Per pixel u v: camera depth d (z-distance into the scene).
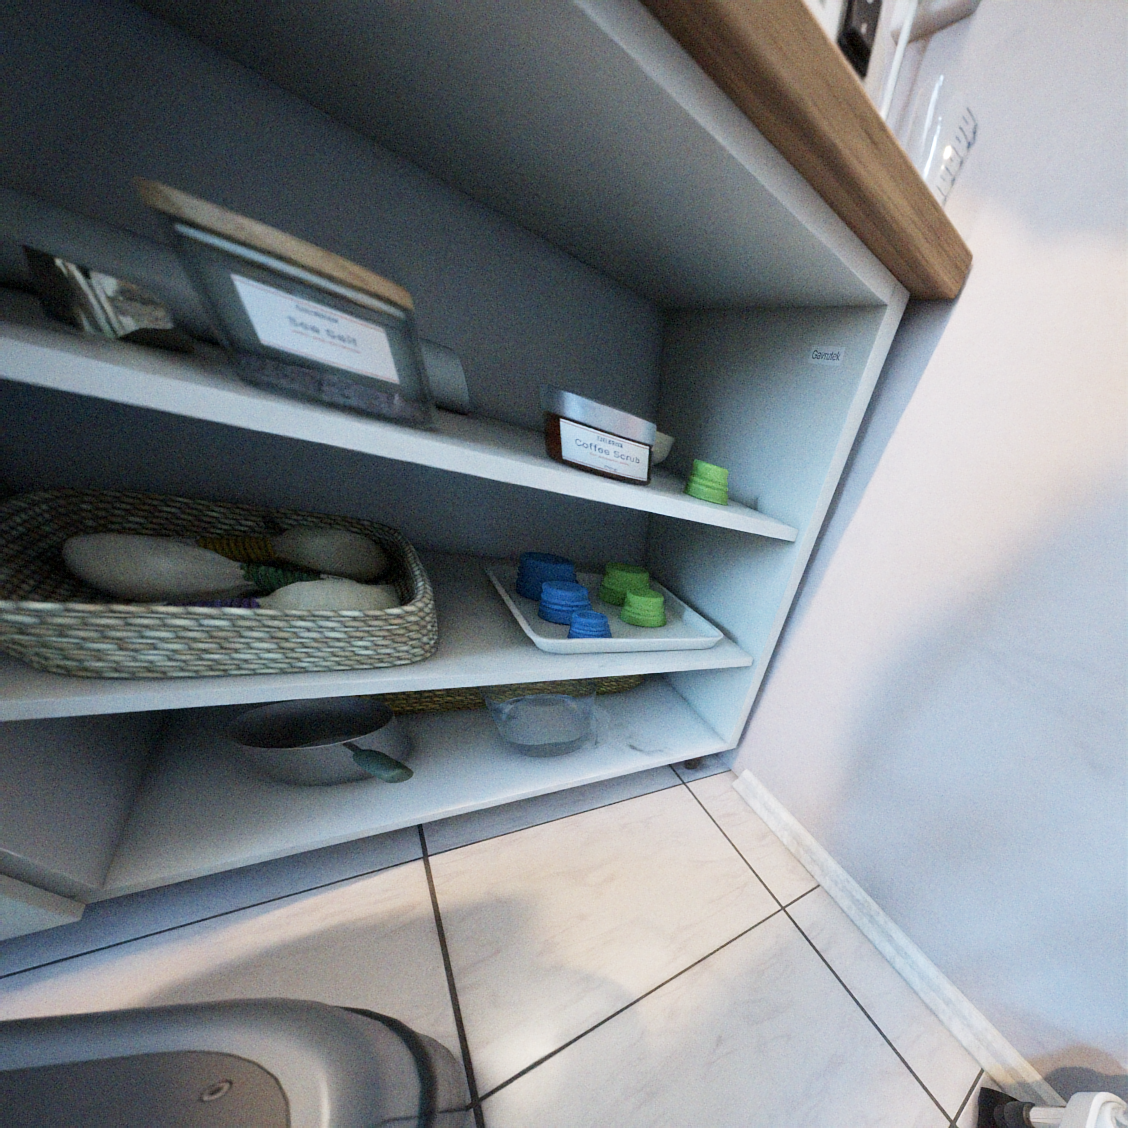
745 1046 0.415
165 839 0.342
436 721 0.541
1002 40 0.246
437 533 0.539
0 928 0.270
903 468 0.365
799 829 0.644
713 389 0.474
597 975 0.429
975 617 0.354
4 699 0.217
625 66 0.179
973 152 0.270
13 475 0.348
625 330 0.494
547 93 0.211
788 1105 0.386
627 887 0.520
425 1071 0.251
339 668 0.302
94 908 0.360
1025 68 0.242
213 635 0.251
